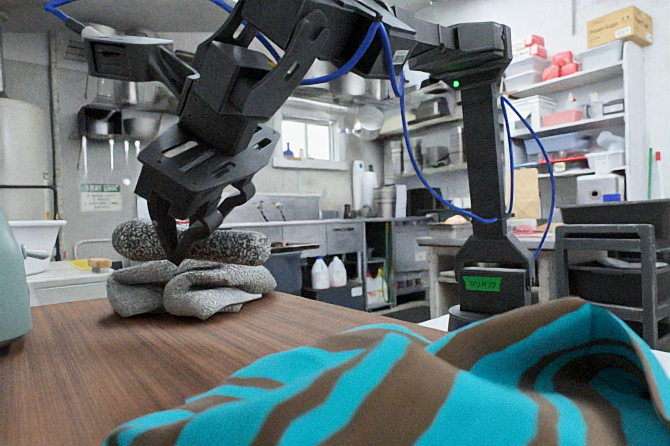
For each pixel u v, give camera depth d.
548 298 2.322
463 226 2.808
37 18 2.956
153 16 3.356
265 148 0.344
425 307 4.390
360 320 0.378
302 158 4.548
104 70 0.291
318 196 4.719
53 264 1.396
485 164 0.556
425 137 4.814
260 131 0.364
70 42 3.004
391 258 4.446
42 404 0.222
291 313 0.416
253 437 0.104
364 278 4.201
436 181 4.712
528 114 3.842
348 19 0.282
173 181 0.251
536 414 0.121
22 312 0.317
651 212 1.909
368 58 0.301
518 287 0.554
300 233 3.737
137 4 3.088
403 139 5.082
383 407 0.111
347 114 5.000
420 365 0.123
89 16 3.105
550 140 3.398
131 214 3.559
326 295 3.813
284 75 0.266
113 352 0.308
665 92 3.052
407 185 5.057
